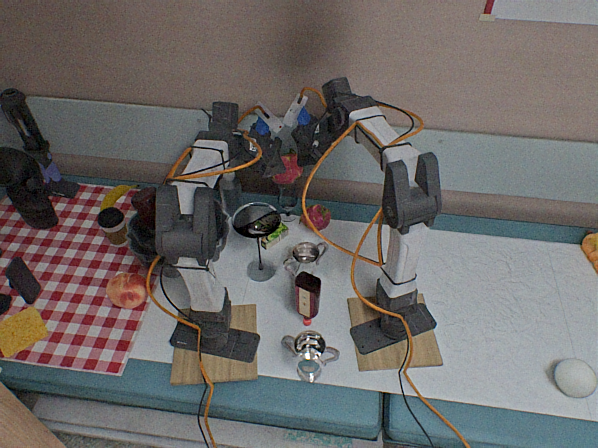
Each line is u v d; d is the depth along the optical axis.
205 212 0.819
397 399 1.069
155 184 1.526
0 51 1.299
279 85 1.255
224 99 1.310
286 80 1.241
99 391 1.086
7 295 1.230
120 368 1.115
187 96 1.319
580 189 1.348
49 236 1.378
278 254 1.335
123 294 1.163
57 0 1.172
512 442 1.012
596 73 1.119
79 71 1.310
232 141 1.009
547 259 1.323
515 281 1.275
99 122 1.413
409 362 1.058
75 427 1.495
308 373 1.056
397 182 0.855
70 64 1.298
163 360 1.128
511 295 1.246
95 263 1.314
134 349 1.146
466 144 1.292
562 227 1.403
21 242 1.364
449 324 1.190
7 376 1.110
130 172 1.562
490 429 1.026
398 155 0.880
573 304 1.228
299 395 1.073
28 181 1.259
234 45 1.191
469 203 1.458
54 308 1.221
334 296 1.244
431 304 1.228
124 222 1.307
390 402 1.069
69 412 1.513
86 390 1.093
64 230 1.393
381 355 1.121
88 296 1.244
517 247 1.351
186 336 1.143
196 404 1.065
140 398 1.082
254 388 1.083
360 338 1.139
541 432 1.022
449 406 1.058
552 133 1.247
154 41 1.214
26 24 1.230
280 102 1.292
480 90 1.188
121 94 1.345
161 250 0.839
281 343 1.046
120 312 1.213
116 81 1.316
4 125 1.474
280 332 1.175
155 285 1.266
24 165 1.234
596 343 1.156
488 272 1.294
